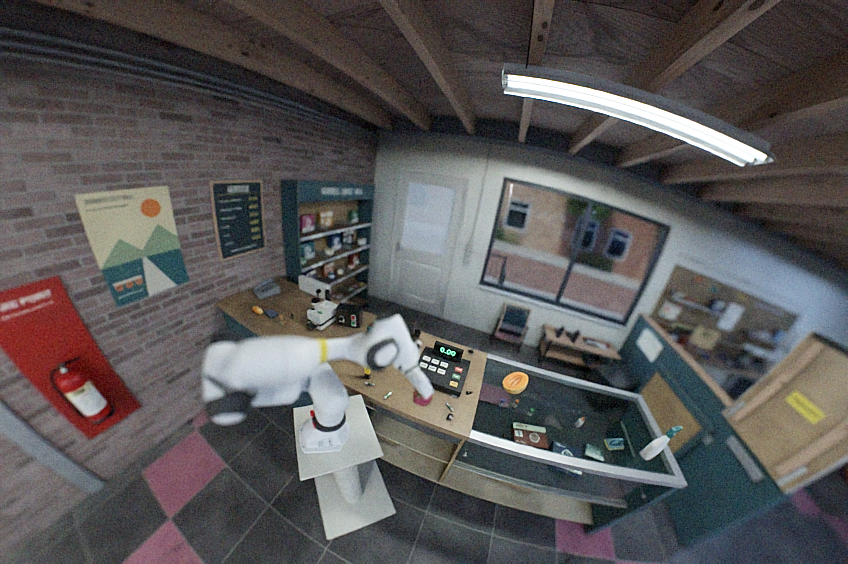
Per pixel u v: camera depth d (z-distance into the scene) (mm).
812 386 476
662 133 1139
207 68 827
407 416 1001
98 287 657
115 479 656
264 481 1109
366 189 2653
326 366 698
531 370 1396
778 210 999
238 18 650
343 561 821
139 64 514
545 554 920
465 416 1023
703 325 2131
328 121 1930
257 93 1210
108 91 452
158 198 877
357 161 2669
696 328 1989
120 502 578
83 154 458
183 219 1067
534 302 2967
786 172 540
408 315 3554
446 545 988
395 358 660
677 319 2276
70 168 426
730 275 1789
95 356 649
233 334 429
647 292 2374
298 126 1684
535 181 2471
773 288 1551
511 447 877
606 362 2904
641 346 2279
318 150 2024
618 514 864
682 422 1280
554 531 1052
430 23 779
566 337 2759
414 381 655
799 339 1400
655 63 550
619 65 745
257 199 1570
